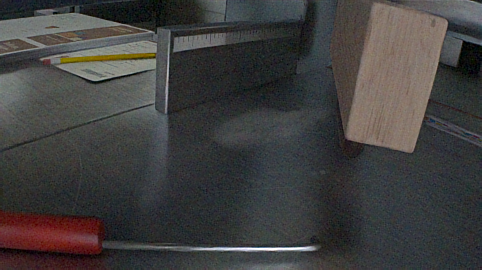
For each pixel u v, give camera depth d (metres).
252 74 0.441
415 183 0.284
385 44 0.186
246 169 0.271
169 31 0.310
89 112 0.325
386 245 0.210
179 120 0.334
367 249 0.205
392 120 0.200
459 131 0.399
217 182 0.250
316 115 0.394
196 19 2.050
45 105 0.327
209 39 0.355
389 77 0.192
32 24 0.615
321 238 0.210
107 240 0.174
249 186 0.250
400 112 0.198
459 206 0.260
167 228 0.200
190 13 2.065
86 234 0.164
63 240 0.162
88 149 0.265
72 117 0.311
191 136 0.308
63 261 0.166
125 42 0.594
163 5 2.034
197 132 0.316
